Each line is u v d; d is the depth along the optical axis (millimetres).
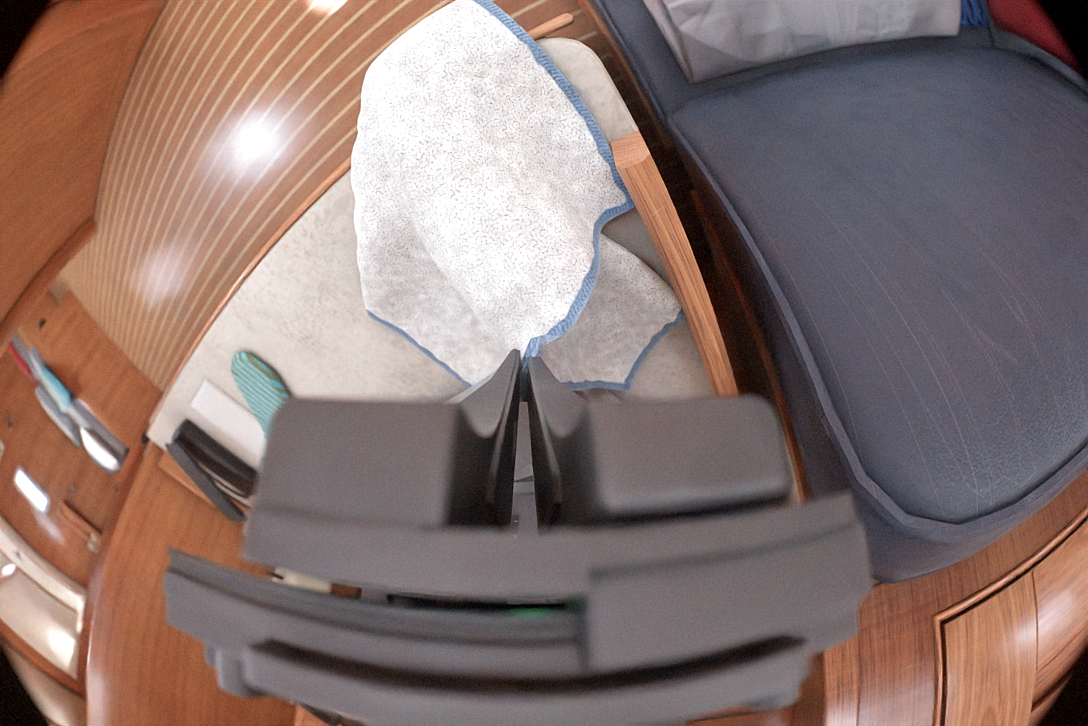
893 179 135
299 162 838
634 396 249
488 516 63
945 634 77
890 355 101
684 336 209
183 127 694
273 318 225
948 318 89
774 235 163
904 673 80
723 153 231
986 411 66
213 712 346
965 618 73
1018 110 75
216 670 415
